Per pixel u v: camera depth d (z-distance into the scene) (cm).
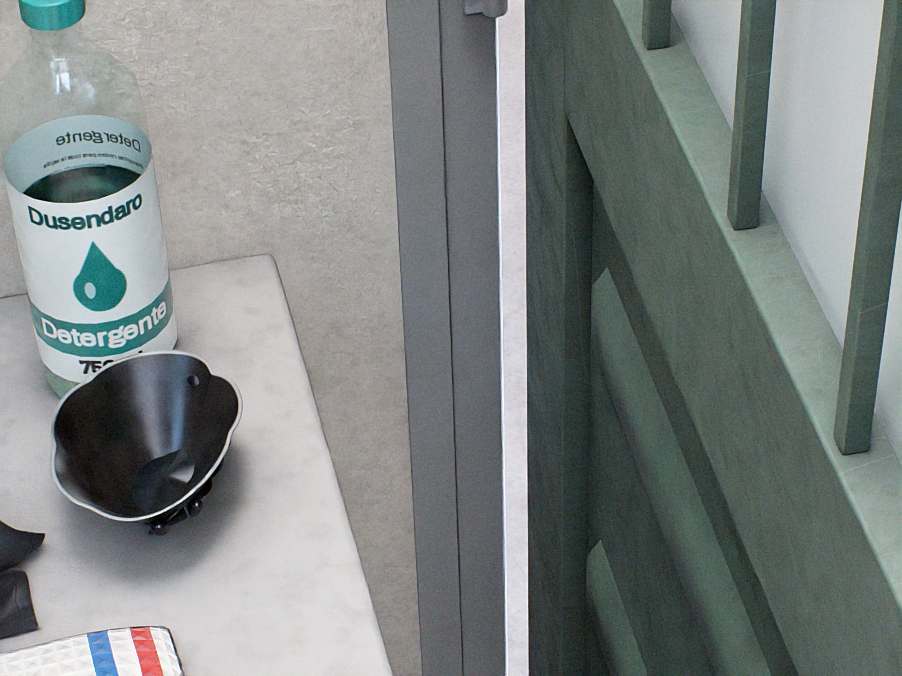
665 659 115.2
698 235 88.8
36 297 112.8
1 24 113.9
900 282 72.7
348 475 139.9
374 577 146.4
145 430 112.6
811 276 82.2
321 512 110.8
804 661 82.7
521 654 216.2
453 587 148.3
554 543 134.1
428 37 120.0
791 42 80.4
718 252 86.1
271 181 124.1
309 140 122.9
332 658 103.7
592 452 126.5
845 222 77.4
